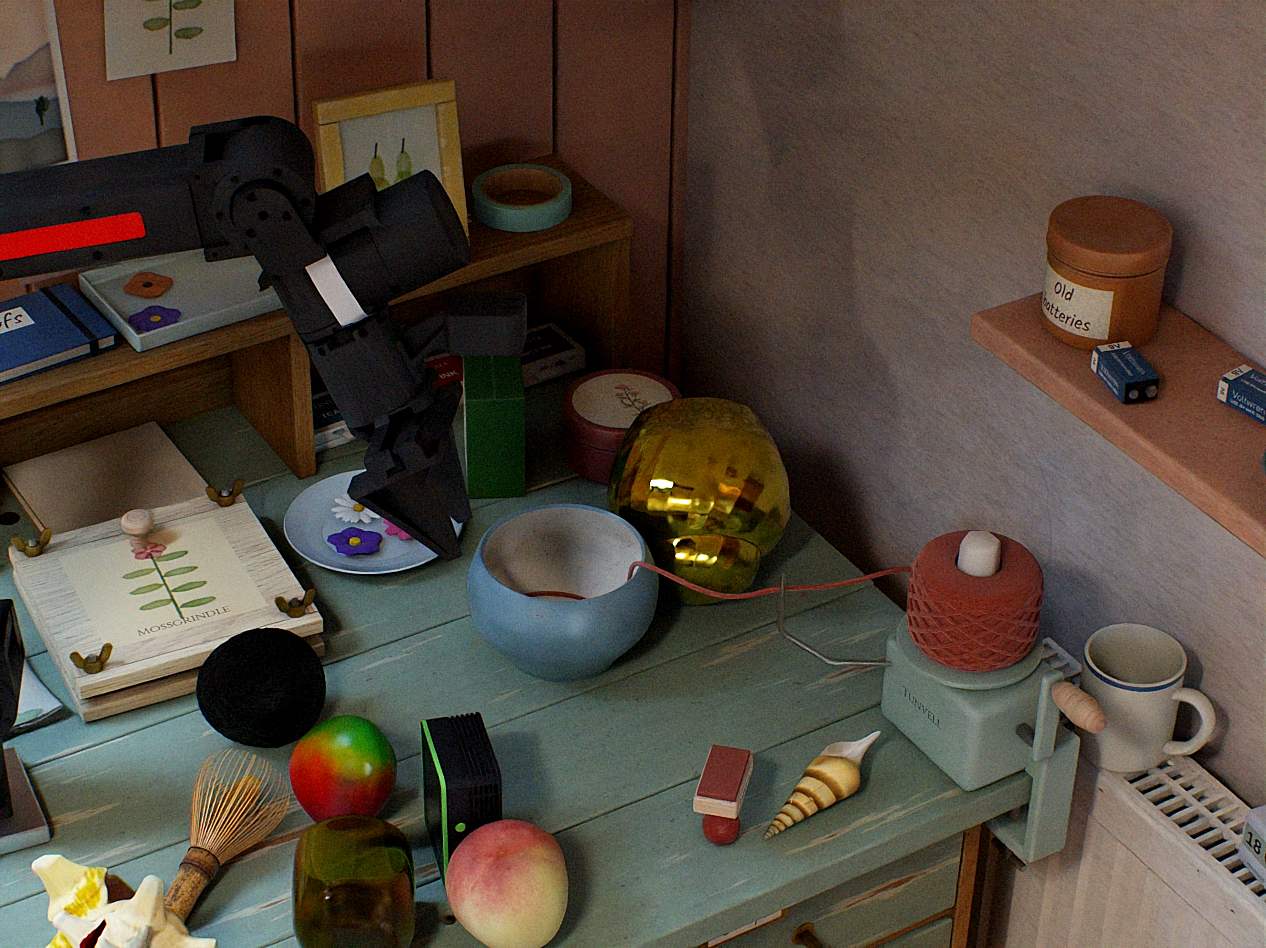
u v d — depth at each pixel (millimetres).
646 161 2364
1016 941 2092
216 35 2058
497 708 1894
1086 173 1891
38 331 1988
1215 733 1945
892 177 2109
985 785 1825
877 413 2231
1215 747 1949
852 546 2329
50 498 2088
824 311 2258
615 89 2304
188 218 1519
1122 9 1802
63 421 2135
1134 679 1942
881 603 2005
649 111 2337
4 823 1759
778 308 2323
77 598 1931
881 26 2061
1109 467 1968
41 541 1974
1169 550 1932
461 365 2242
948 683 1796
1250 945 1808
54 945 1587
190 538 1996
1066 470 2017
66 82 2013
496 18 2200
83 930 1563
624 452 1973
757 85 2247
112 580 1950
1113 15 1812
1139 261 1750
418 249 1540
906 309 2147
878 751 1861
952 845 1883
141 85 2050
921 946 1926
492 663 1937
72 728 1866
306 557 2016
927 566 1794
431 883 1743
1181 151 1792
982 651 1785
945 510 2182
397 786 1822
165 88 2063
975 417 2104
